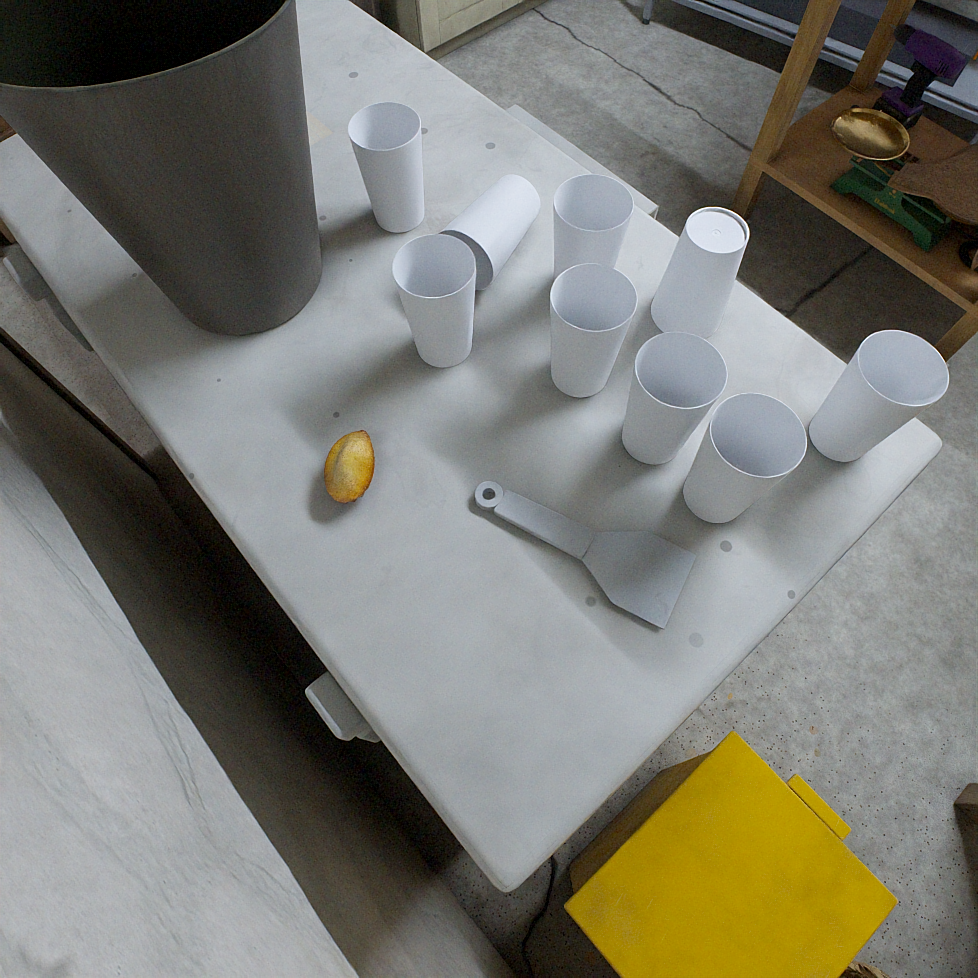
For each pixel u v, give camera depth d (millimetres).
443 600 577
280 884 563
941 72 1547
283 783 788
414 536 602
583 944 1180
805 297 1776
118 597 726
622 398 657
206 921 412
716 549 590
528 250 740
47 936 284
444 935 928
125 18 554
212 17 559
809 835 864
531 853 494
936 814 1250
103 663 554
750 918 827
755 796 887
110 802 415
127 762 470
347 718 562
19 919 277
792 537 593
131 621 710
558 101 2130
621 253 735
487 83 2177
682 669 548
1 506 595
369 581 586
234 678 922
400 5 2050
